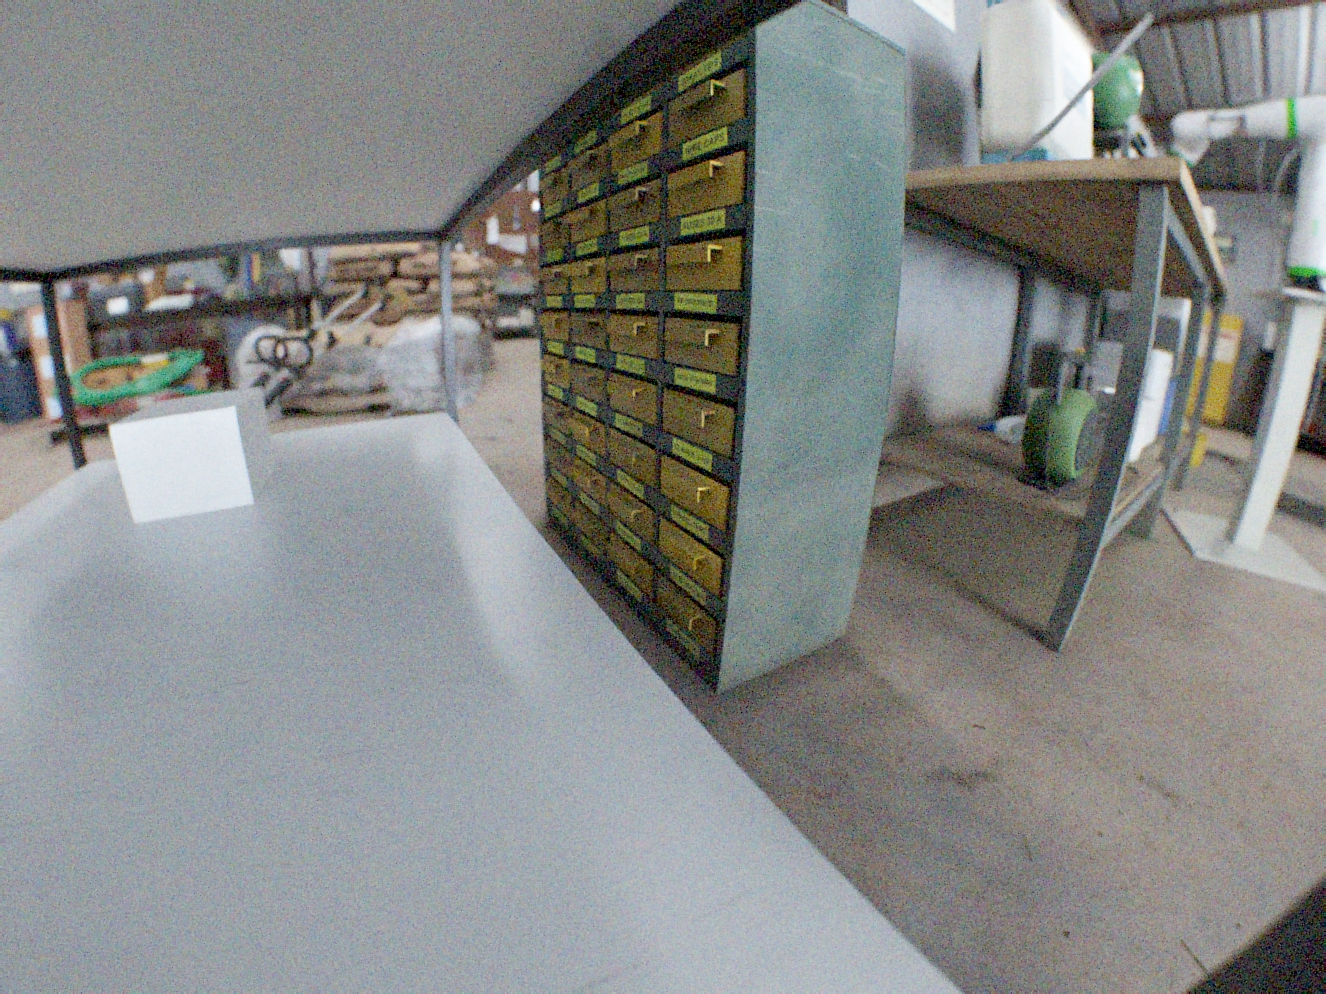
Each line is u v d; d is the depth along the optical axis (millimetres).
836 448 732
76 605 497
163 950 181
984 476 1009
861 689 769
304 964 203
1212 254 800
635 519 943
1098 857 413
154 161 454
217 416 799
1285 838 332
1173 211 606
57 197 452
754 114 509
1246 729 516
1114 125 949
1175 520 1343
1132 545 1207
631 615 986
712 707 747
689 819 337
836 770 617
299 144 532
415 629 550
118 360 2851
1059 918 360
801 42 501
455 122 543
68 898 184
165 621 503
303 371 2116
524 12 308
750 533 694
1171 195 555
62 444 2178
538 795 354
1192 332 1033
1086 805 487
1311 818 337
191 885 228
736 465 657
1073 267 1503
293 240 1240
